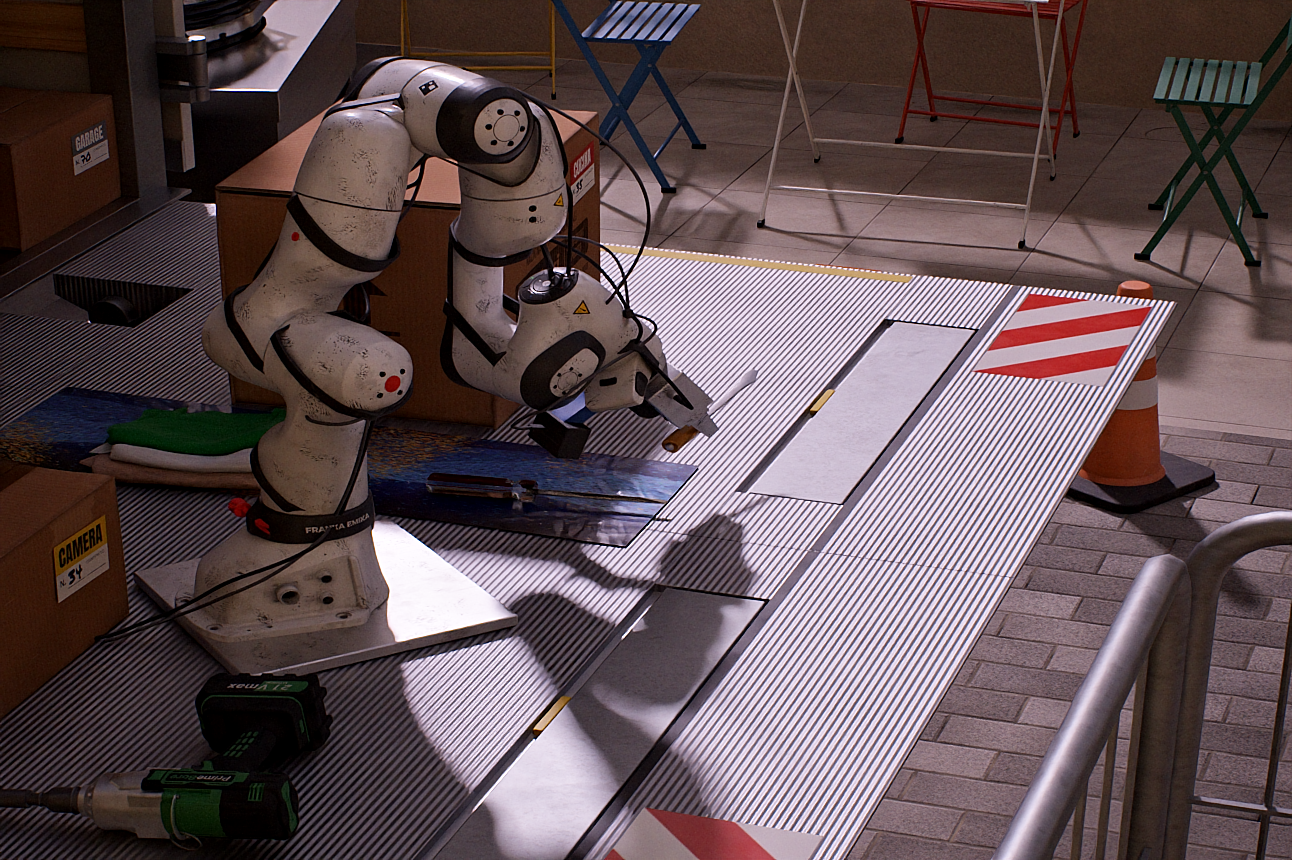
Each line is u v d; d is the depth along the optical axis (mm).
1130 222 6810
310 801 2714
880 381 3745
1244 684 4568
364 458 3013
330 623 3025
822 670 2968
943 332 3918
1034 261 6540
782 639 3037
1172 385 5807
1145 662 1397
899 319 3964
